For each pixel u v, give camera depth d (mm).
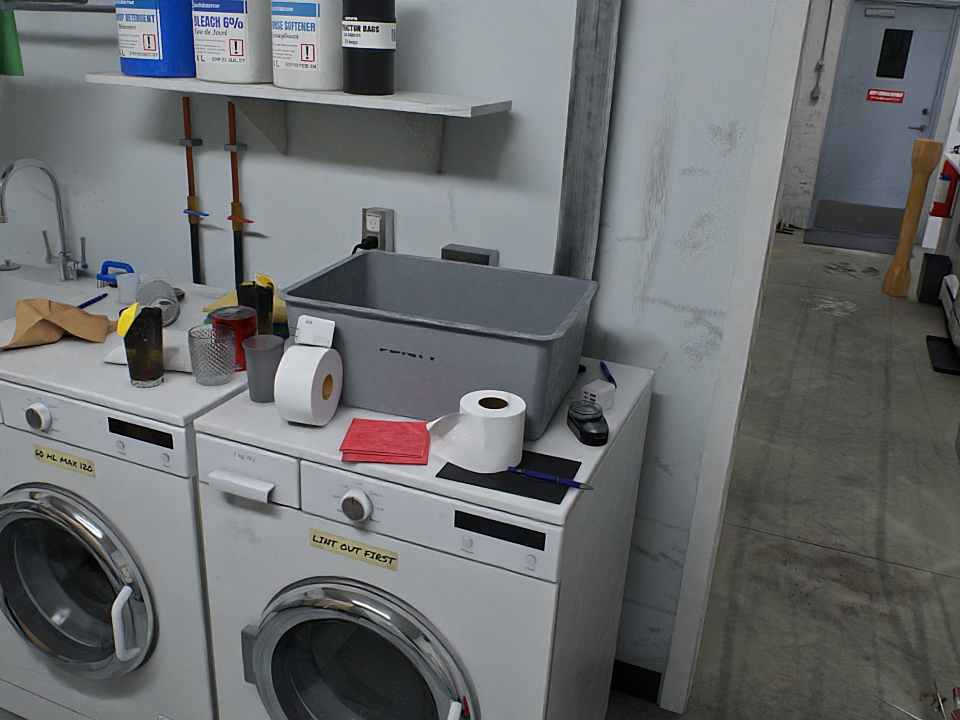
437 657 1414
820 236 7711
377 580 1452
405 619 1423
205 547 1590
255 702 1684
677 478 2004
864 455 3652
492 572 1353
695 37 1678
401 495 1367
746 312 1804
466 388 1478
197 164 2232
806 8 1577
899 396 4290
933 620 2615
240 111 2130
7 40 1863
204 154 2214
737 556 2892
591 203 1780
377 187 2054
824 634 2530
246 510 1517
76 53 2265
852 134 7660
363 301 1847
